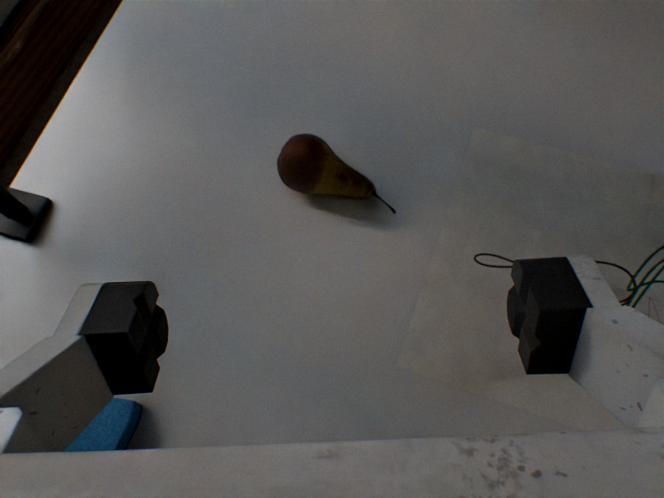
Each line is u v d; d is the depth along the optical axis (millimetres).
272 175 698
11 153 1729
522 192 663
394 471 68
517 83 730
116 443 550
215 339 615
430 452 71
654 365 91
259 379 594
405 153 697
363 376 587
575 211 648
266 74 765
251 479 69
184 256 660
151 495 68
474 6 791
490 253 634
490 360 585
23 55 1672
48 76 1793
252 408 582
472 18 782
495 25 774
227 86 762
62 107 767
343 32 788
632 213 642
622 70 728
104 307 110
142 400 593
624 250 624
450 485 66
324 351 601
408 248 644
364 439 561
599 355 101
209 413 583
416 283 626
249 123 733
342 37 784
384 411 571
